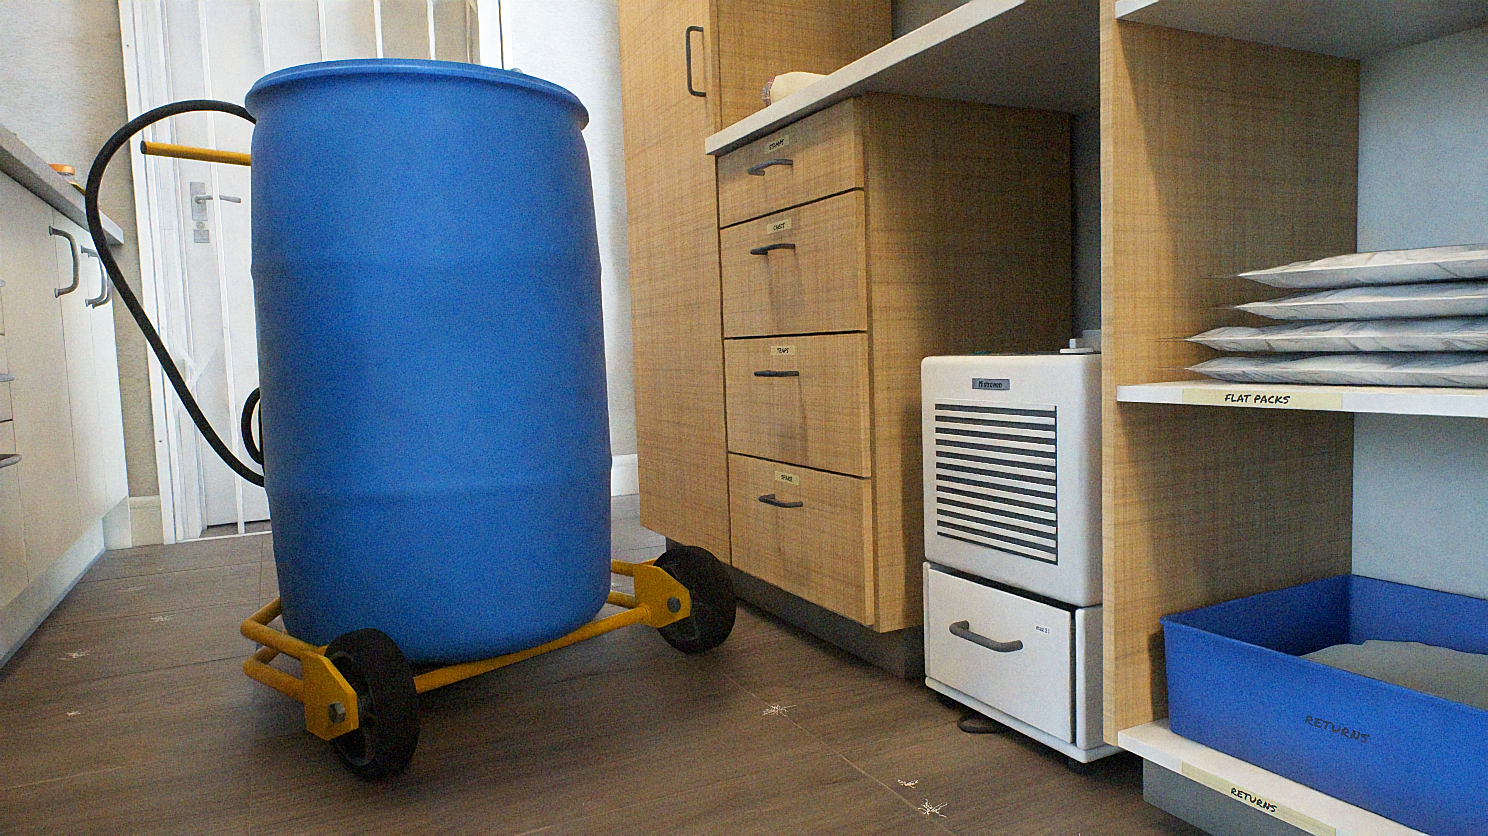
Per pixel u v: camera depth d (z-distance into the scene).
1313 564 1.128
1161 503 1.005
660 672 1.506
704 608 1.556
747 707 1.348
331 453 1.279
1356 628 1.125
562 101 1.406
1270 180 1.055
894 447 1.403
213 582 2.235
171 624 1.884
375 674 1.108
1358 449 1.145
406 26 3.159
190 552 2.602
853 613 1.438
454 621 1.307
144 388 2.725
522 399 1.330
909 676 1.438
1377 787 0.802
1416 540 1.093
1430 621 1.053
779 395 1.604
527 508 1.343
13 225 1.668
